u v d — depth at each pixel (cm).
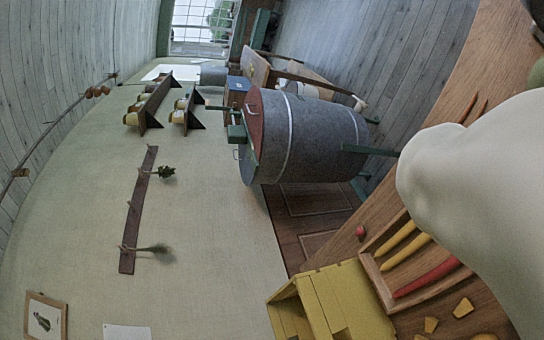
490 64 11.7
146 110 109.7
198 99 161.9
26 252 29.1
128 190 79.8
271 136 60.9
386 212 35.4
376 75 113.9
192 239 74.5
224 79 180.8
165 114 139.3
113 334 34.0
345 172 81.5
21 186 39.9
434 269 21.5
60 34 44.1
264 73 108.4
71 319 27.7
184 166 103.8
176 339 43.4
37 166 55.7
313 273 35.8
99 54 107.3
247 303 61.6
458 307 15.8
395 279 30.1
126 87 164.4
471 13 34.1
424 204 5.4
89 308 35.6
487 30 9.5
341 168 78.4
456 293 17.6
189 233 76.1
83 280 41.5
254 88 68.7
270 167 66.6
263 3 273.7
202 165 108.6
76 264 43.9
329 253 53.6
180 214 81.3
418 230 27.0
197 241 74.7
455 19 45.4
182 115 116.2
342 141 72.0
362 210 42.2
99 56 108.7
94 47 94.4
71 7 39.4
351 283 35.4
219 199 94.5
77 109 97.6
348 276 36.7
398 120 102.0
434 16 57.1
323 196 117.7
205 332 48.9
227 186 102.4
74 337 23.4
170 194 87.3
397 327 26.9
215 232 80.5
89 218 60.4
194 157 111.6
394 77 99.5
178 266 64.0
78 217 57.6
